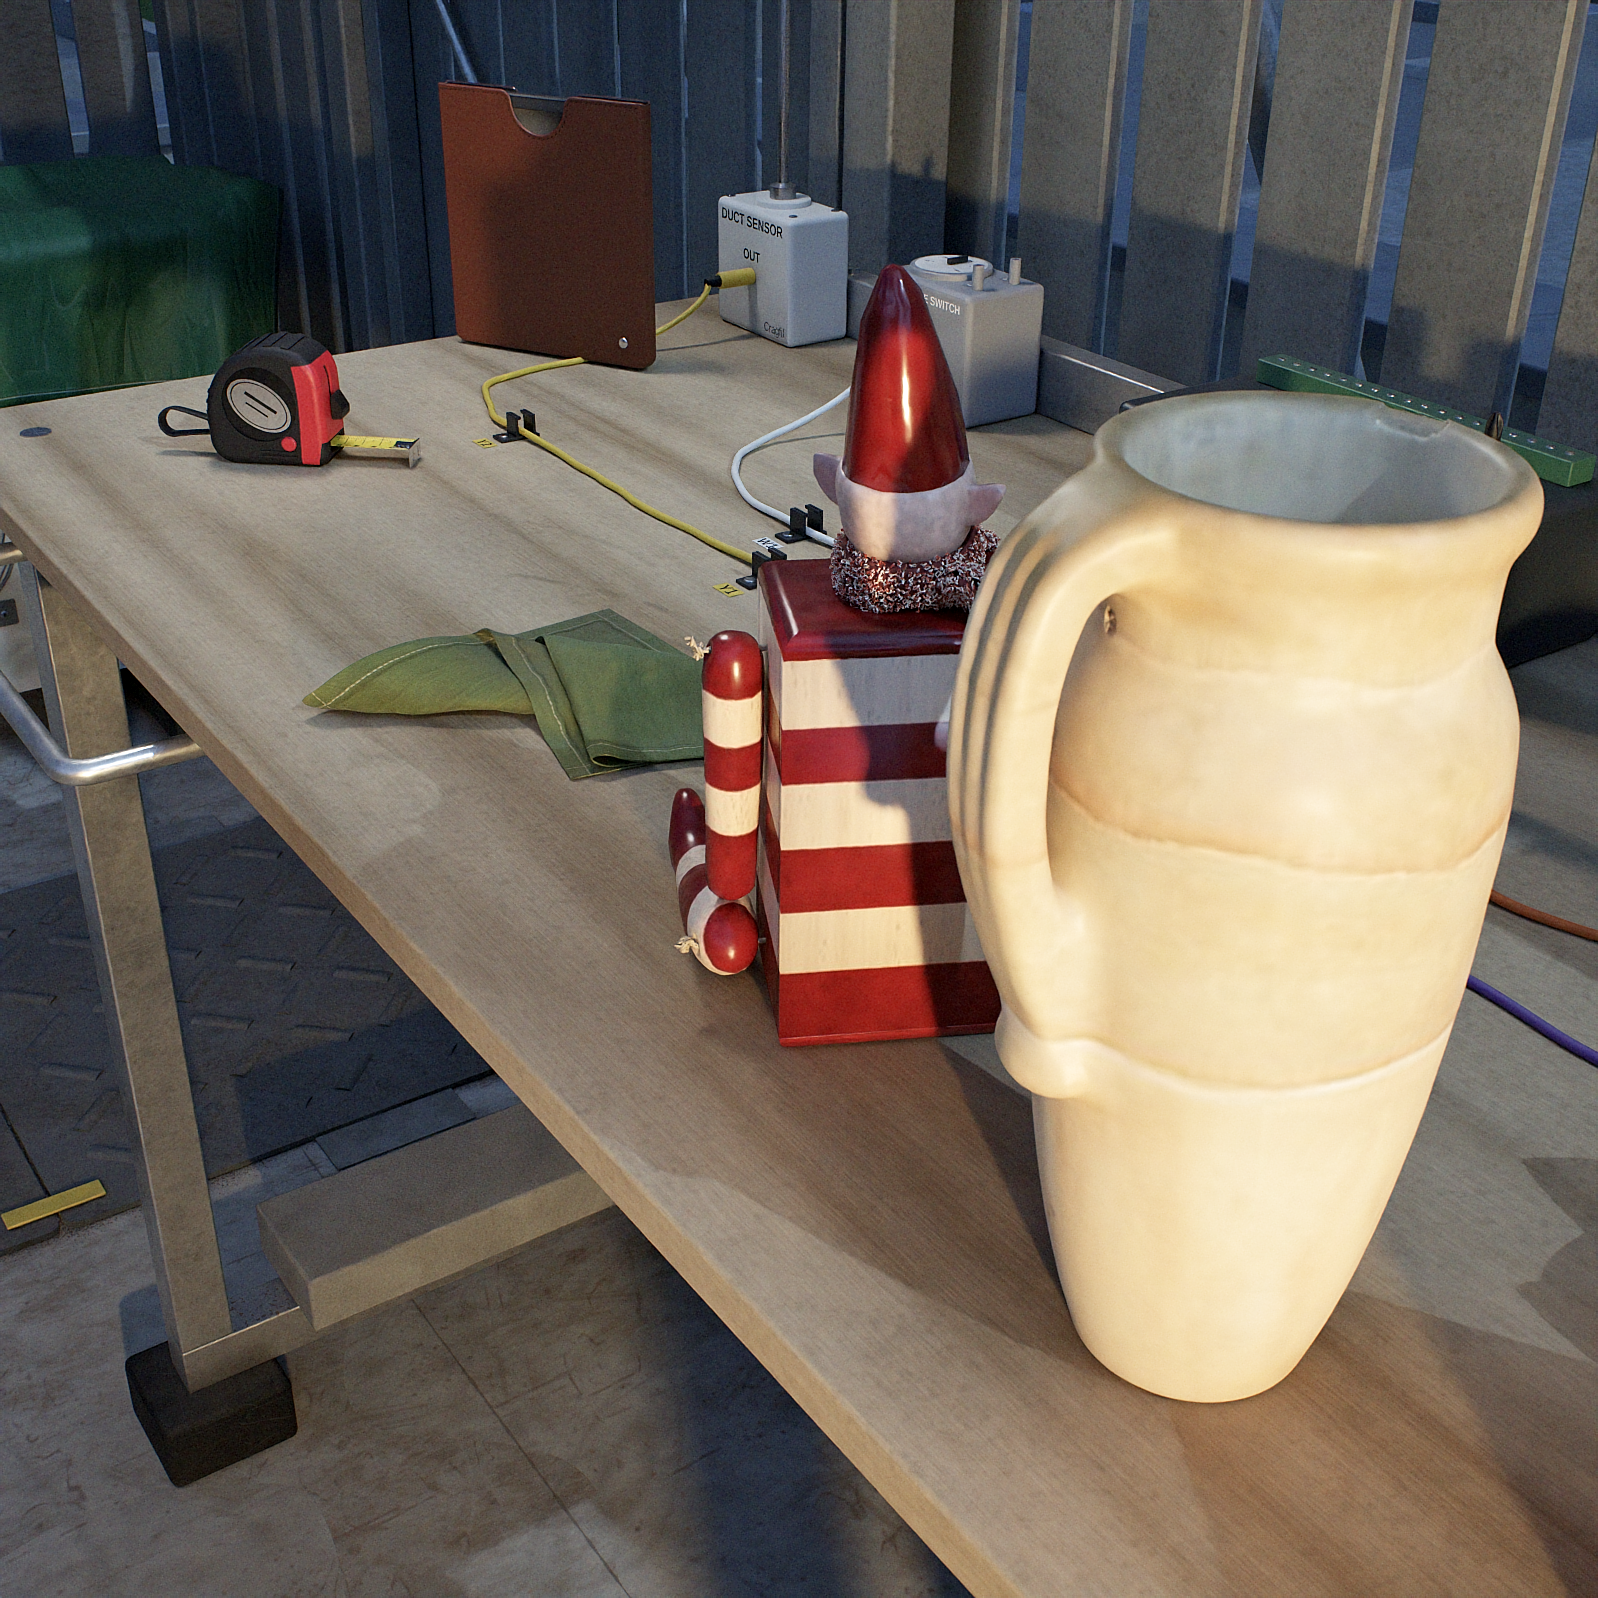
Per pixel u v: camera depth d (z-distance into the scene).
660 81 1.790
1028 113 1.454
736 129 1.711
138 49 2.708
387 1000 2.024
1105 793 0.406
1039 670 0.385
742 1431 1.532
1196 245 1.352
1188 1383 0.485
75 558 0.974
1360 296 1.257
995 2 1.451
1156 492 0.381
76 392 2.291
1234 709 0.388
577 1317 1.638
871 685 0.561
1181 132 1.336
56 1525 1.443
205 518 1.024
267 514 1.031
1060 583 0.378
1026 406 1.188
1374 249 1.246
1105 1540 0.457
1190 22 1.303
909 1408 0.492
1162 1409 0.493
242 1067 1.915
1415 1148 0.585
